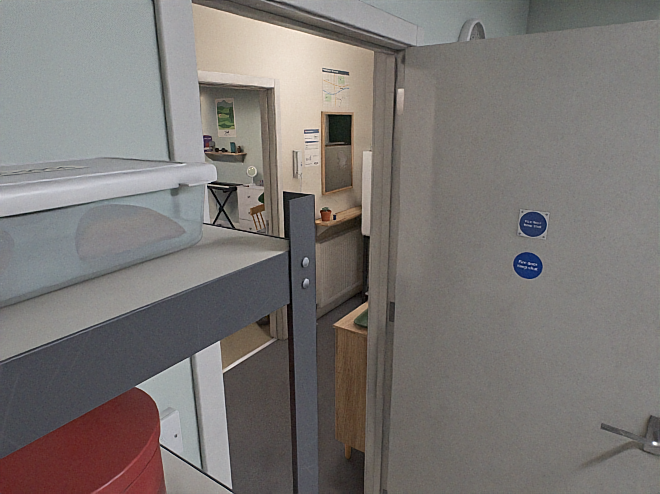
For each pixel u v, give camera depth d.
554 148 1.109
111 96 0.592
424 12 1.374
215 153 6.847
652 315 1.058
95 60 0.567
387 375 1.676
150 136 0.649
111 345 0.218
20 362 0.184
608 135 1.032
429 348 1.475
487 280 1.296
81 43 0.550
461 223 1.306
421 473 1.620
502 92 1.155
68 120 0.551
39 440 0.355
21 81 0.503
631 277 1.068
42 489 0.308
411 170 1.369
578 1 2.410
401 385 1.585
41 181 0.240
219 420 0.847
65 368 0.200
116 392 0.224
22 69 0.502
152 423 0.375
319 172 3.685
